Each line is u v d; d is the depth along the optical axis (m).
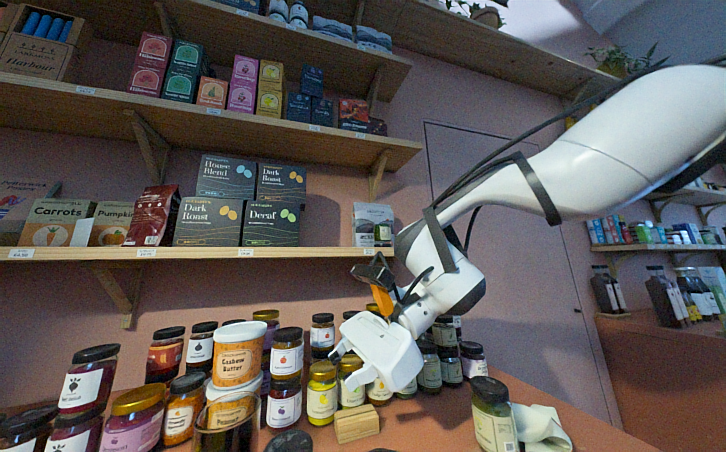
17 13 0.541
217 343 0.398
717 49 1.882
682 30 1.903
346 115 0.731
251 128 0.636
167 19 0.671
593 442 0.363
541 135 1.397
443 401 0.478
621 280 1.281
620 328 1.039
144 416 0.354
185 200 0.528
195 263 0.668
